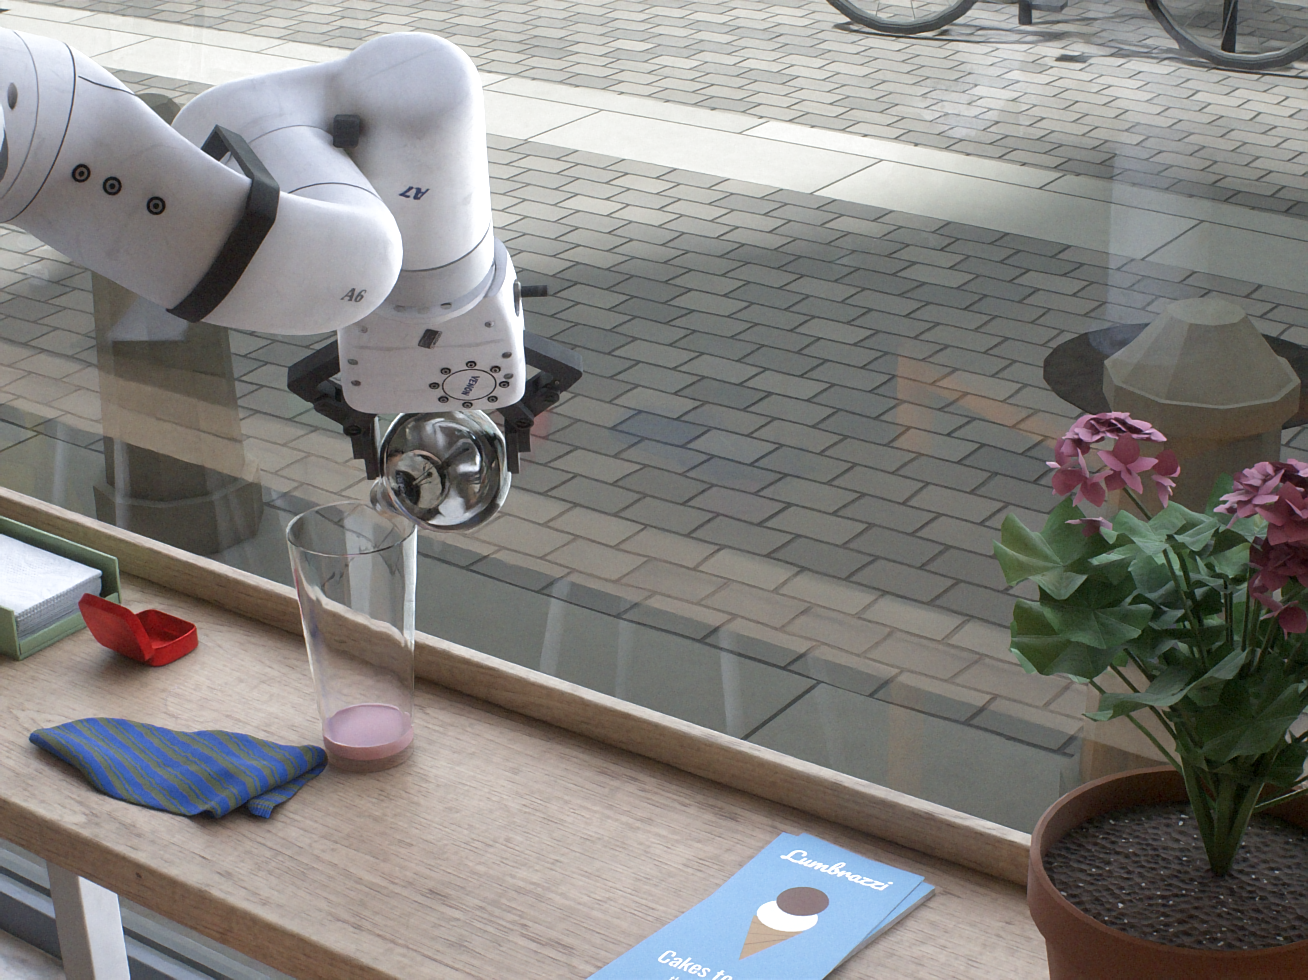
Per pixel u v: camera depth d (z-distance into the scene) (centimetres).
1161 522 113.8
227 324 111.1
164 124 105.7
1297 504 107.2
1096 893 122.6
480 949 142.6
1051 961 123.2
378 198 114.5
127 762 161.5
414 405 134.9
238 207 106.7
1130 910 121.2
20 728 166.8
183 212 105.8
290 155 113.7
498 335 130.5
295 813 156.6
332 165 114.0
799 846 151.1
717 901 145.7
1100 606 118.9
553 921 145.2
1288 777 119.0
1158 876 123.9
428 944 143.1
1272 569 108.6
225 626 180.6
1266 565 109.3
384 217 113.4
